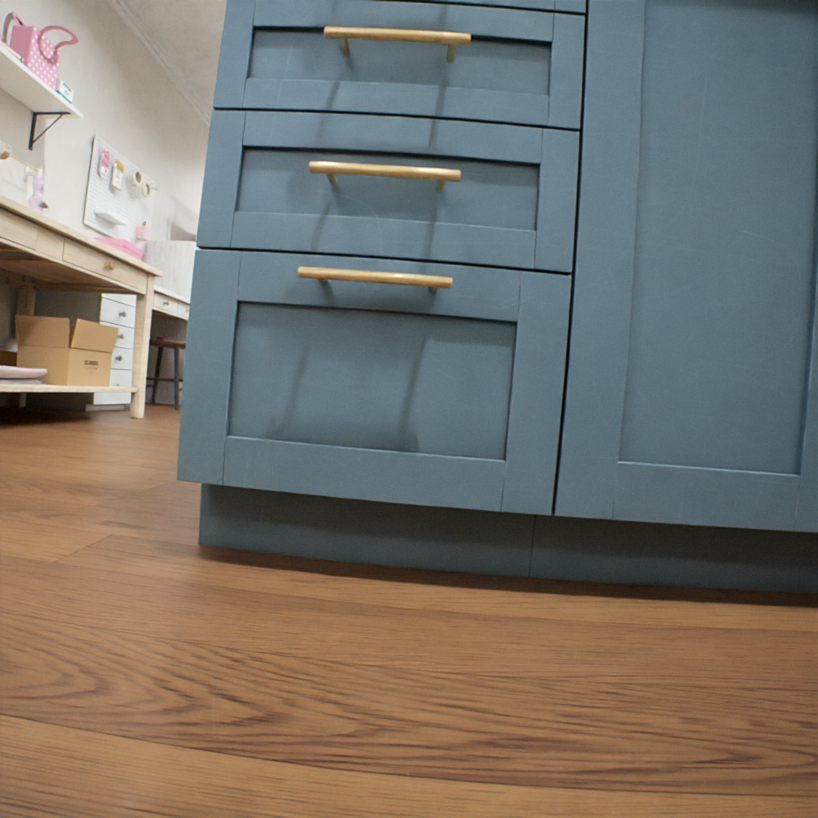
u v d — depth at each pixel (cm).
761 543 66.4
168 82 365.4
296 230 59.4
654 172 58.7
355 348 60.3
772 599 63.2
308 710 35.0
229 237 59.7
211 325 60.0
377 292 59.3
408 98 58.7
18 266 194.7
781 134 58.0
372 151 59.2
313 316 60.3
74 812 23.8
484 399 59.9
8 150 215.5
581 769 30.7
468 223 59.5
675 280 58.9
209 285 59.9
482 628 51.0
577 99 58.0
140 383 240.4
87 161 287.1
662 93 58.4
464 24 58.2
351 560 68.2
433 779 29.2
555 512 59.2
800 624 55.3
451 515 67.6
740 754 32.5
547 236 58.5
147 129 346.7
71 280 221.4
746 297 58.6
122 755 28.2
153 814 24.4
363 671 41.0
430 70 59.3
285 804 26.2
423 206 59.7
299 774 28.6
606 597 61.6
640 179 58.7
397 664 42.6
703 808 27.5
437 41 54.5
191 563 61.5
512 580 66.0
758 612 58.6
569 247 58.4
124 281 218.6
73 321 250.5
